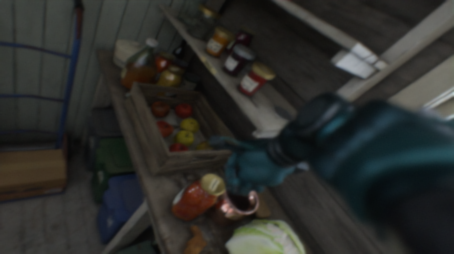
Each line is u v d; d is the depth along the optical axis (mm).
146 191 624
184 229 587
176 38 1205
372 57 472
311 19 467
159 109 821
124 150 1152
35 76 1066
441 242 93
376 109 167
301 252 552
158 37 1157
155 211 587
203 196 530
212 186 532
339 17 714
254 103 647
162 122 761
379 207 125
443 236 94
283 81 876
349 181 143
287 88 853
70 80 941
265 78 616
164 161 602
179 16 977
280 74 876
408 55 537
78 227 1186
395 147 132
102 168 1096
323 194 751
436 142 126
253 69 607
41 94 1158
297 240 578
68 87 966
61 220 1173
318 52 764
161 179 670
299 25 817
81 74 1155
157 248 1254
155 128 639
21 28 884
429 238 97
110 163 1065
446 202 104
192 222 613
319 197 761
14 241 1025
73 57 865
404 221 111
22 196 1148
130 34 1084
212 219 641
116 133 1219
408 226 108
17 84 1063
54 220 1158
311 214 782
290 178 844
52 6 865
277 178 336
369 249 651
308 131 244
